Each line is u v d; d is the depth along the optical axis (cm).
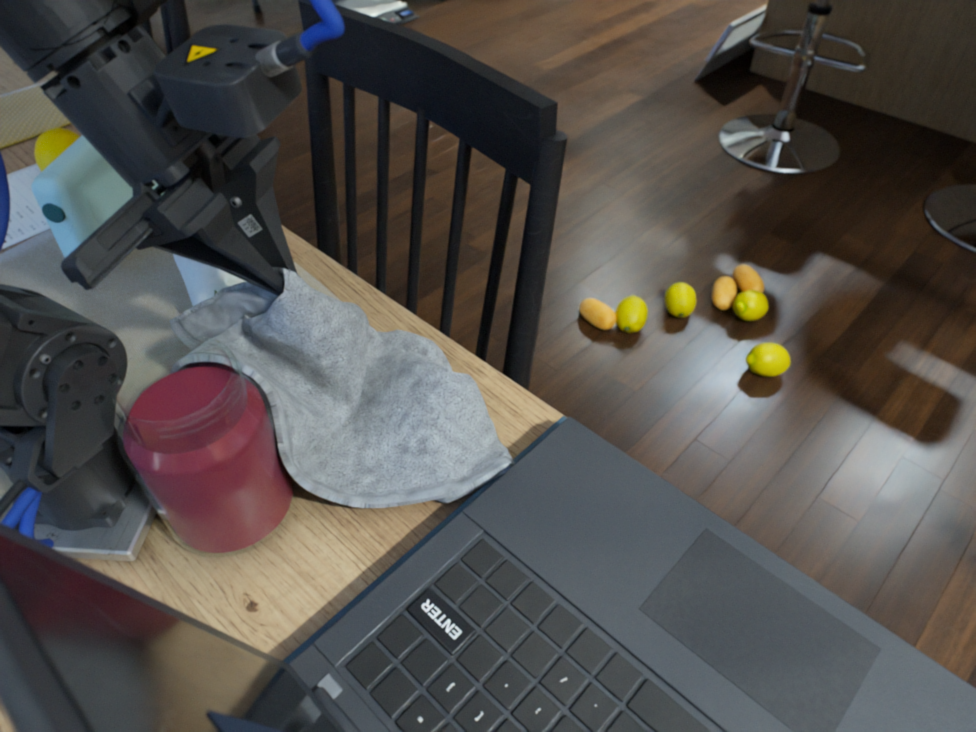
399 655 35.6
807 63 207.6
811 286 178.2
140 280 61.8
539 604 37.5
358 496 43.9
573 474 43.4
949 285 178.0
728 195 208.4
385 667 35.2
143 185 34.8
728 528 40.6
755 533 128.3
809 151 221.4
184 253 39.1
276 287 41.1
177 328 45.6
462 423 46.5
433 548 39.8
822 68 251.5
